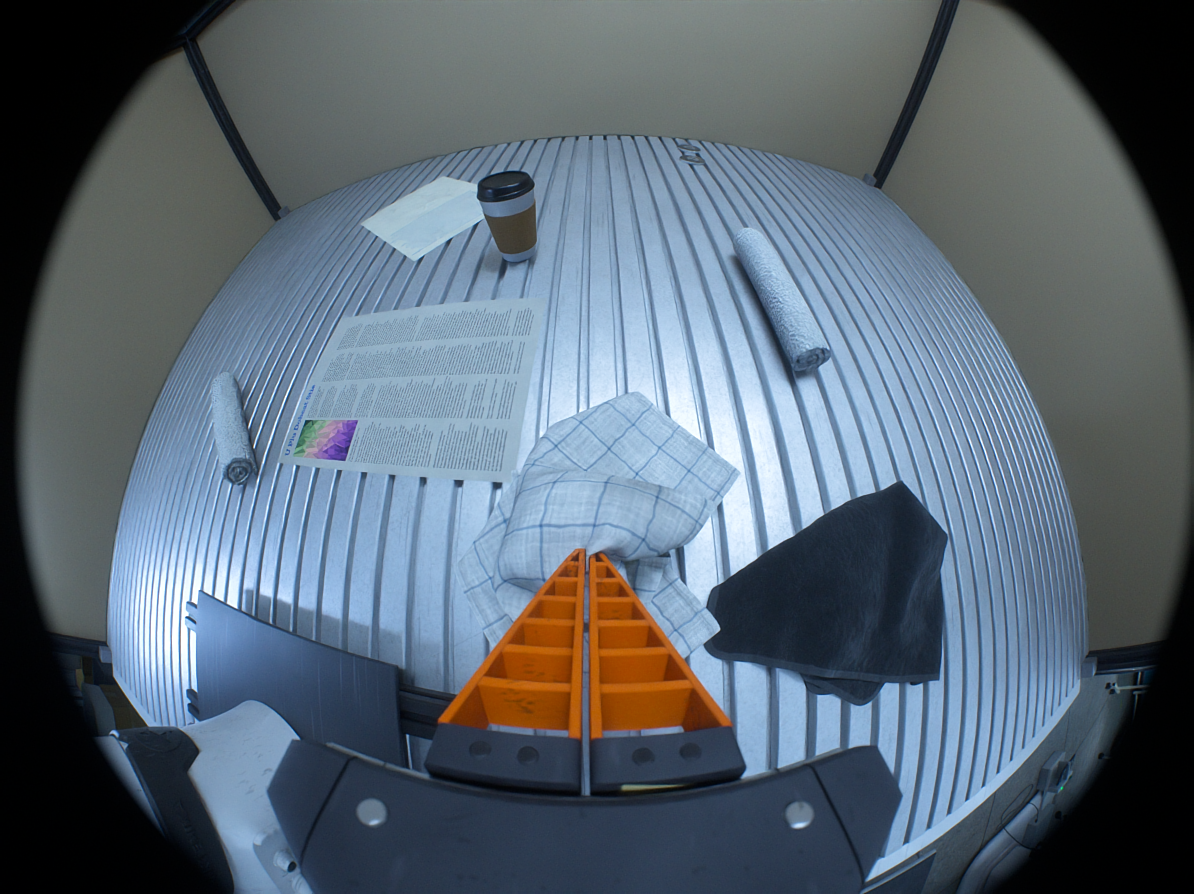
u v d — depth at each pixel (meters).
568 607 0.117
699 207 0.445
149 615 0.151
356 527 0.248
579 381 0.307
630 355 0.311
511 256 0.364
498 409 0.286
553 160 0.538
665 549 0.177
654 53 0.422
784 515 0.246
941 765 0.126
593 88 0.506
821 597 0.202
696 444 0.271
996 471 0.256
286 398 0.301
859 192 0.571
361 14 0.209
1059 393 0.252
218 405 0.244
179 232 0.280
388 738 0.141
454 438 0.274
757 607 0.214
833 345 0.324
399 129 0.518
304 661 0.156
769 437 0.275
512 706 0.073
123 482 0.222
